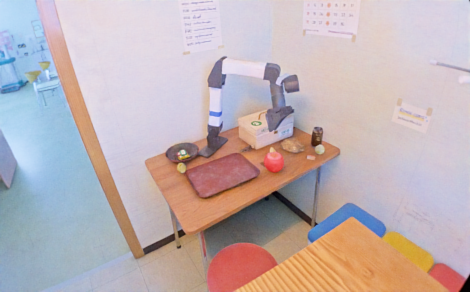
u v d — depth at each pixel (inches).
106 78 39.19
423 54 29.83
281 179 39.79
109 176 45.85
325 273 14.65
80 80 37.11
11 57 219.68
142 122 45.69
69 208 75.11
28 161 102.55
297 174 40.61
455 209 31.35
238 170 42.33
